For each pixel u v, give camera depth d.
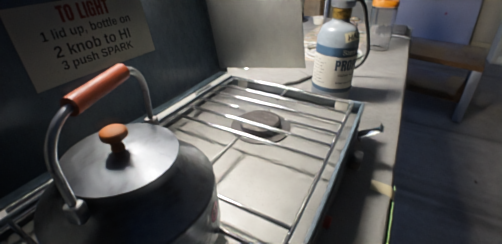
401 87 0.746
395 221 1.232
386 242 0.353
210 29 0.597
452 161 1.586
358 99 0.685
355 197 0.406
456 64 1.817
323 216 0.293
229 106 0.485
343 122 0.435
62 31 0.344
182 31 0.527
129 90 0.439
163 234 0.189
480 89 2.464
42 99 0.333
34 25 0.316
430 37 3.353
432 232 1.174
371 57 0.973
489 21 3.092
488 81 2.628
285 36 0.505
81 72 0.371
